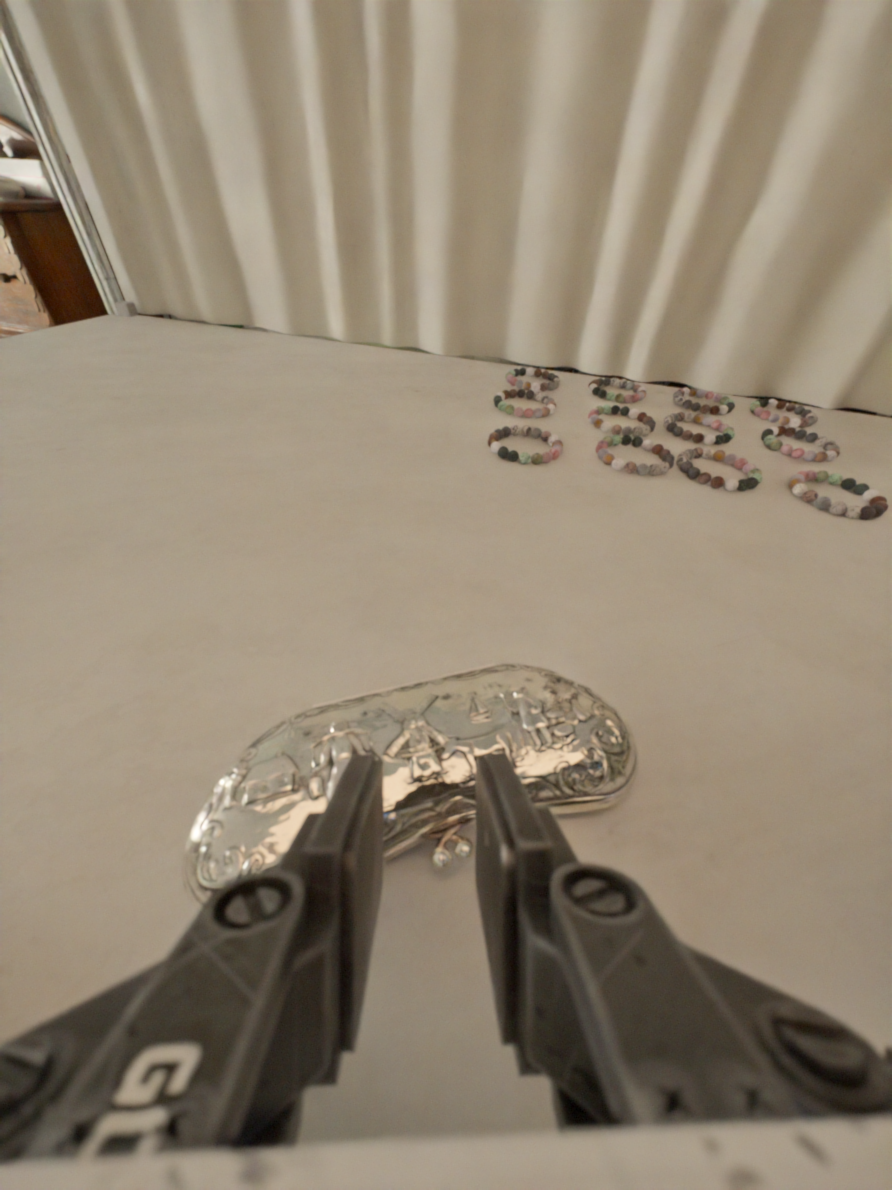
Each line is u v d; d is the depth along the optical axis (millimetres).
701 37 368
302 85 455
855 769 172
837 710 192
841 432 454
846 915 135
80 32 471
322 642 205
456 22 395
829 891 140
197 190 545
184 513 277
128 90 496
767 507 325
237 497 294
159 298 661
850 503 338
